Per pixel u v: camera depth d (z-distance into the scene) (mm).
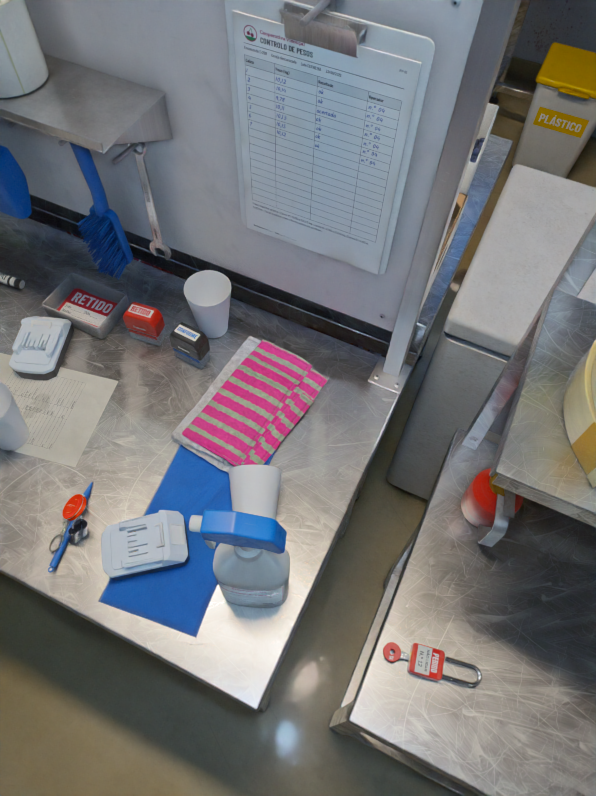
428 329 1077
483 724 746
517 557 859
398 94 599
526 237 1223
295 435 954
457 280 2297
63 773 1421
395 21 569
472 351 1154
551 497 508
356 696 761
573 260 590
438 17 549
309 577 836
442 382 1275
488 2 512
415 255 778
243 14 604
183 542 824
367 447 946
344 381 1011
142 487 900
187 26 672
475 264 1180
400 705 754
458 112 600
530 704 759
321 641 1594
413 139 634
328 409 981
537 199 1286
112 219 953
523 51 2942
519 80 3033
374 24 557
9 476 903
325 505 893
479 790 709
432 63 585
